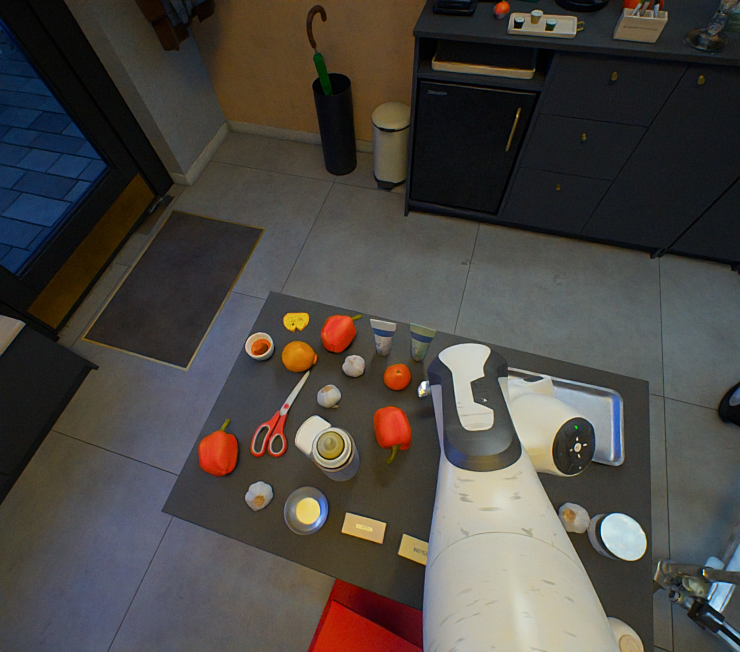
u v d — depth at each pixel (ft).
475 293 6.145
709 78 3.972
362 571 2.241
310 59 6.581
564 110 4.652
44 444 5.438
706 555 4.353
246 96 7.594
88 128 5.899
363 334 2.960
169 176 7.630
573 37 4.048
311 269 6.571
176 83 6.754
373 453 2.545
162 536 4.795
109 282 6.716
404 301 6.159
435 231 6.788
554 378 2.629
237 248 6.874
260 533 2.367
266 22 6.275
